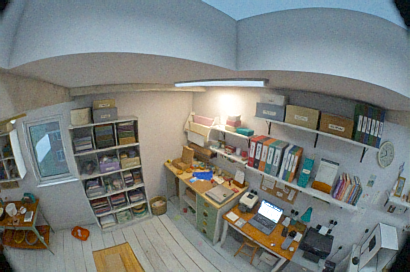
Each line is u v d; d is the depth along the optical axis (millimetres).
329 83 512
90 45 285
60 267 654
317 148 1189
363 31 177
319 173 1042
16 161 680
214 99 2309
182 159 2633
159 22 402
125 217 1958
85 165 1558
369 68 213
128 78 1070
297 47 442
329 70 361
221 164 2382
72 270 753
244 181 1923
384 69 150
